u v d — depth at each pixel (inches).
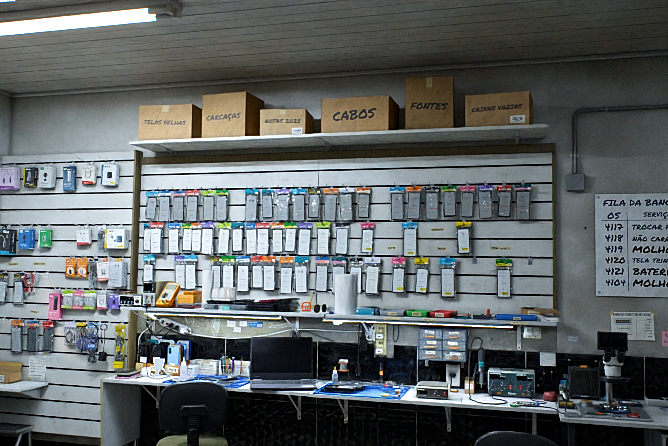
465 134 141.05
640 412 120.96
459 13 119.72
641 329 136.45
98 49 142.91
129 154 167.94
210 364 158.62
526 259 142.78
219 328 161.71
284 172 159.00
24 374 172.05
